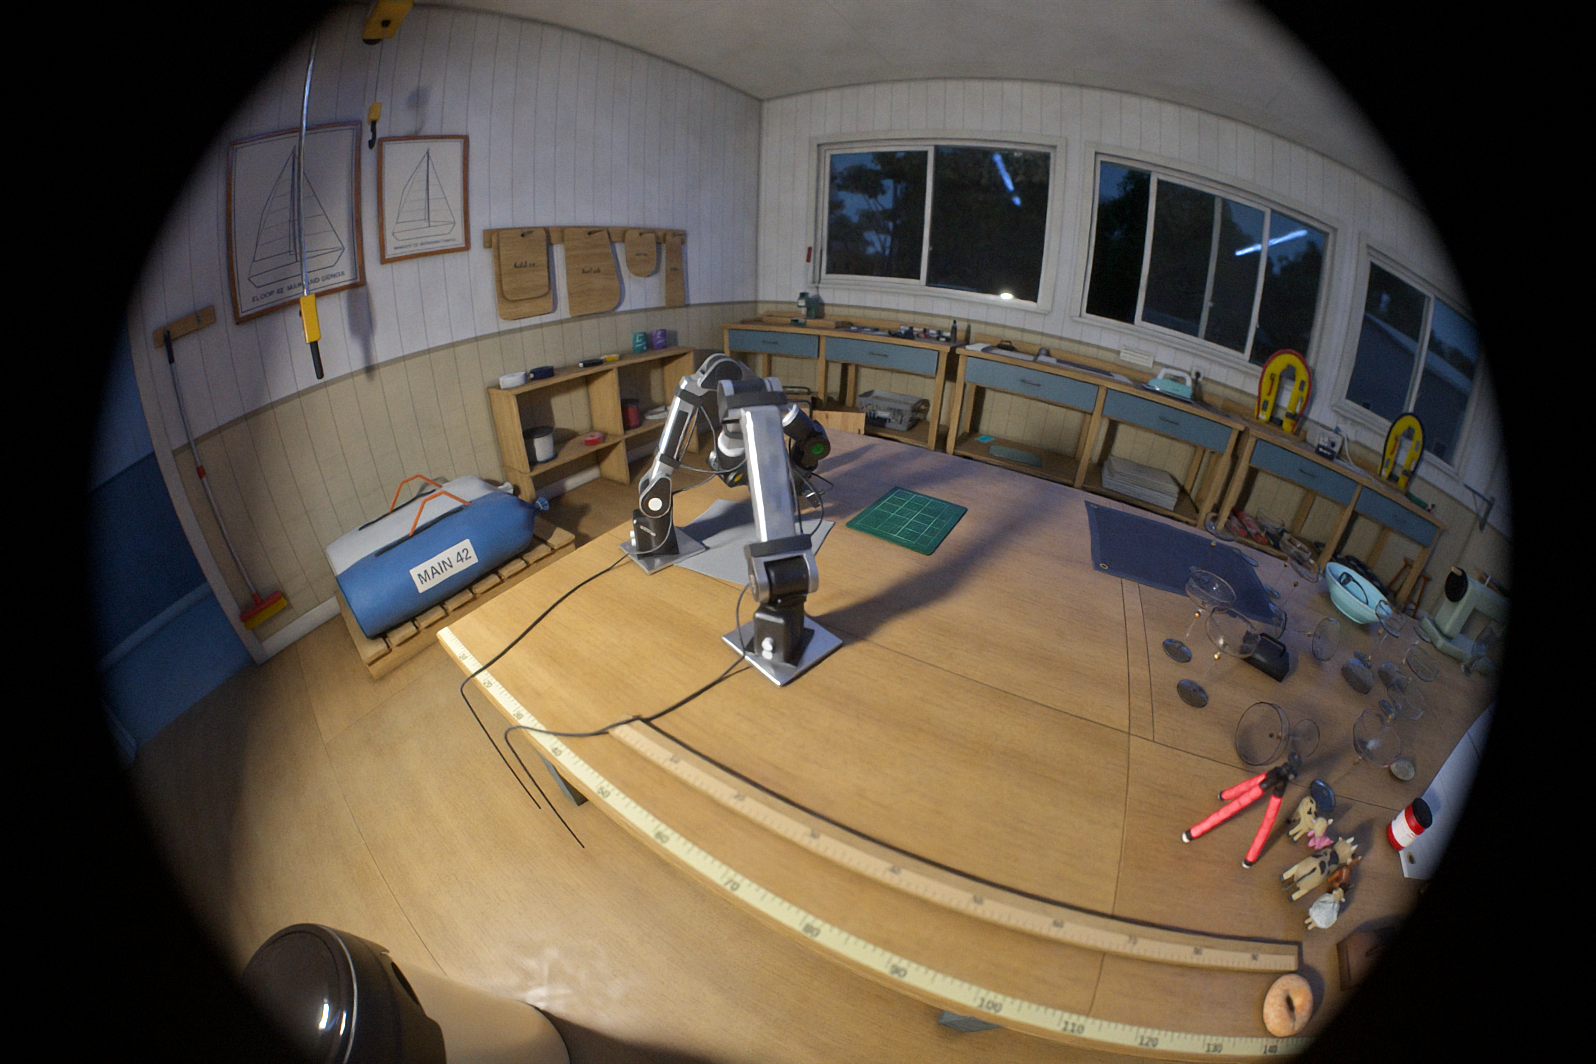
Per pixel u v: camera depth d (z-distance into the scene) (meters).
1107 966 0.297
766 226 3.322
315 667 1.249
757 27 1.601
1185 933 0.293
